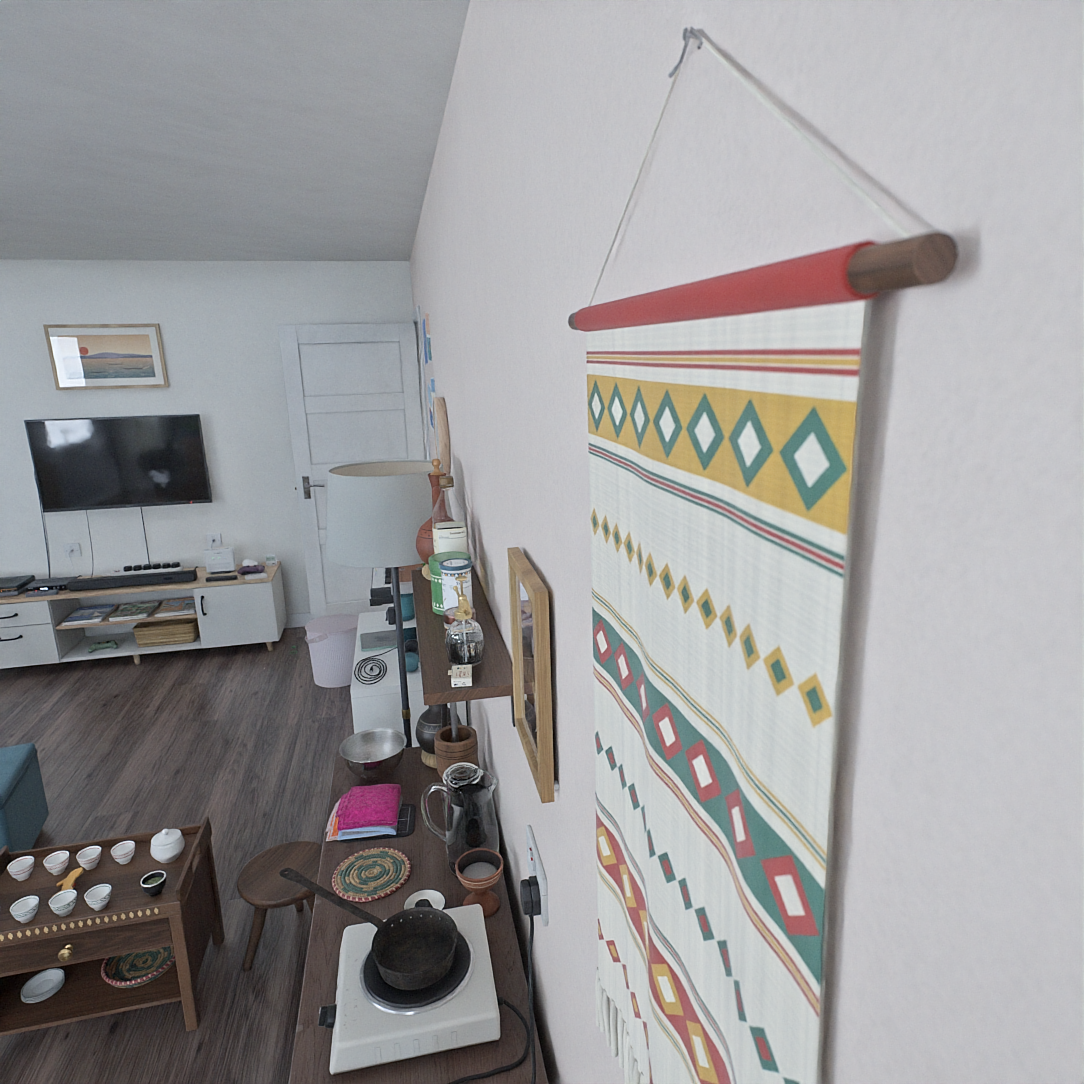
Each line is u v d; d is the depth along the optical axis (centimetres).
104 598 494.1
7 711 417.5
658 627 52.7
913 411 27.4
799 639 33.9
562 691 96.0
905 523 28.3
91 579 458.9
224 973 236.1
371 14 133.8
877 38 28.1
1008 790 24.5
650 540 52.7
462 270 175.9
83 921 202.6
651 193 51.7
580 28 65.7
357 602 517.3
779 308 32.5
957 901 27.3
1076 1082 23.1
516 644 119.1
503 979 139.6
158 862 227.2
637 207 54.7
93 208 299.8
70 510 475.3
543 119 82.1
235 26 137.8
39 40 143.5
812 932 35.5
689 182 45.4
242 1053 209.6
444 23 138.0
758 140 37.0
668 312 43.5
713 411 41.0
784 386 33.1
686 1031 55.9
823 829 33.5
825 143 31.6
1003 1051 25.9
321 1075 123.0
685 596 47.5
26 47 146.7
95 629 497.7
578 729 88.3
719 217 41.7
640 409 52.7
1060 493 21.8
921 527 27.5
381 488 200.5
